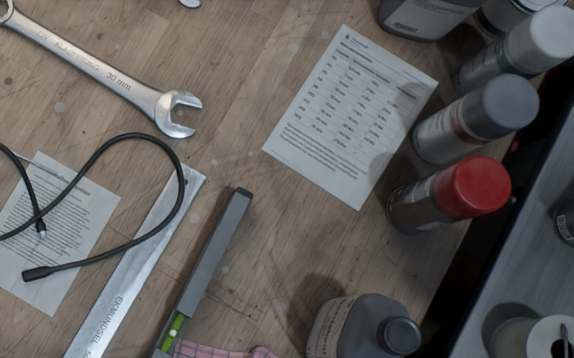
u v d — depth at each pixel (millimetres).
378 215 1134
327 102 1163
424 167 1146
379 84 1167
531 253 1104
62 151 1153
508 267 1101
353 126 1156
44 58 1177
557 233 1105
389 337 873
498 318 1089
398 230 1129
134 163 1149
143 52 1178
